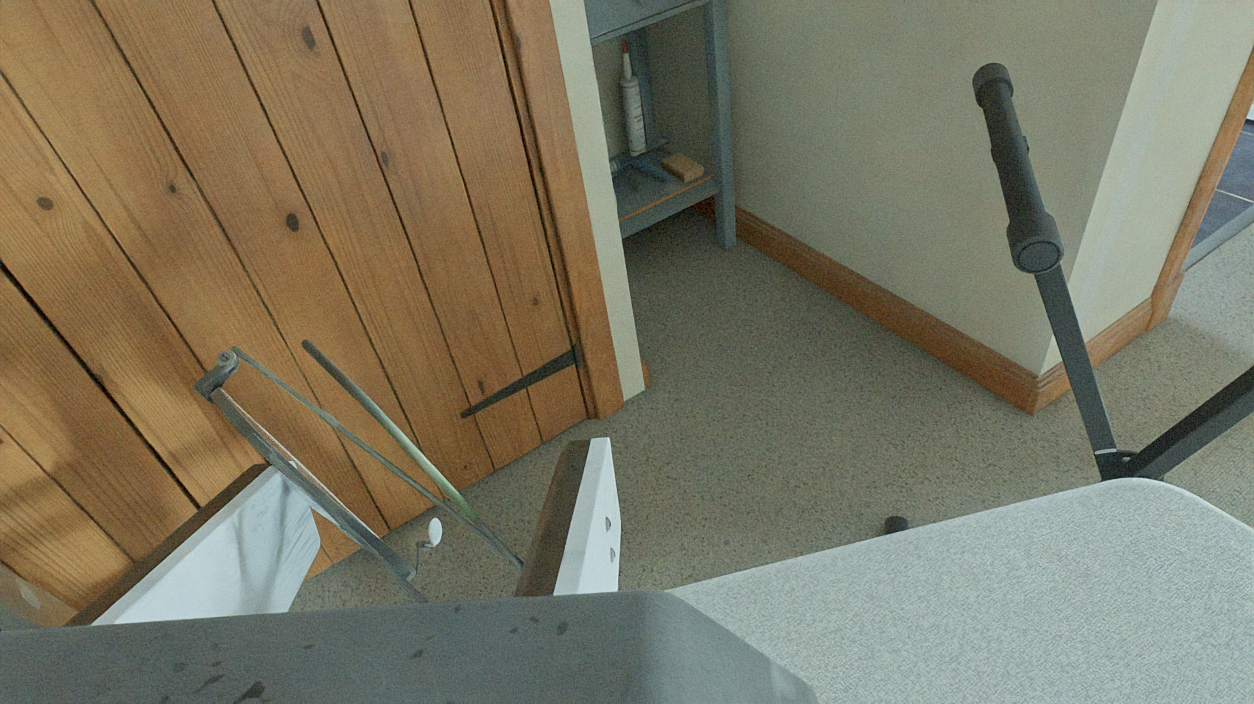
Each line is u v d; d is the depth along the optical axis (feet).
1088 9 3.824
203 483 4.162
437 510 5.254
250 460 4.254
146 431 3.844
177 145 3.305
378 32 3.534
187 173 3.379
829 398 5.594
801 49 5.537
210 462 4.124
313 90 3.499
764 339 6.146
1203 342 5.576
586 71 4.236
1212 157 4.824
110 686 0.245
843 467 5.121
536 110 4.119
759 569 1.389
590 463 0.433
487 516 5.166
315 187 3.718
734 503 5.009
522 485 5.328
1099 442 2.954
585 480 0.413
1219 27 4.050
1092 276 4.770
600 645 0.238
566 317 5.062
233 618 0.267
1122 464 2.982
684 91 6.975
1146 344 5.626
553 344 5.115
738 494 5.058
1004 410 5.322
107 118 3.120
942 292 5.485
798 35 5.499
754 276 6.770
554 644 0.241
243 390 4.026
